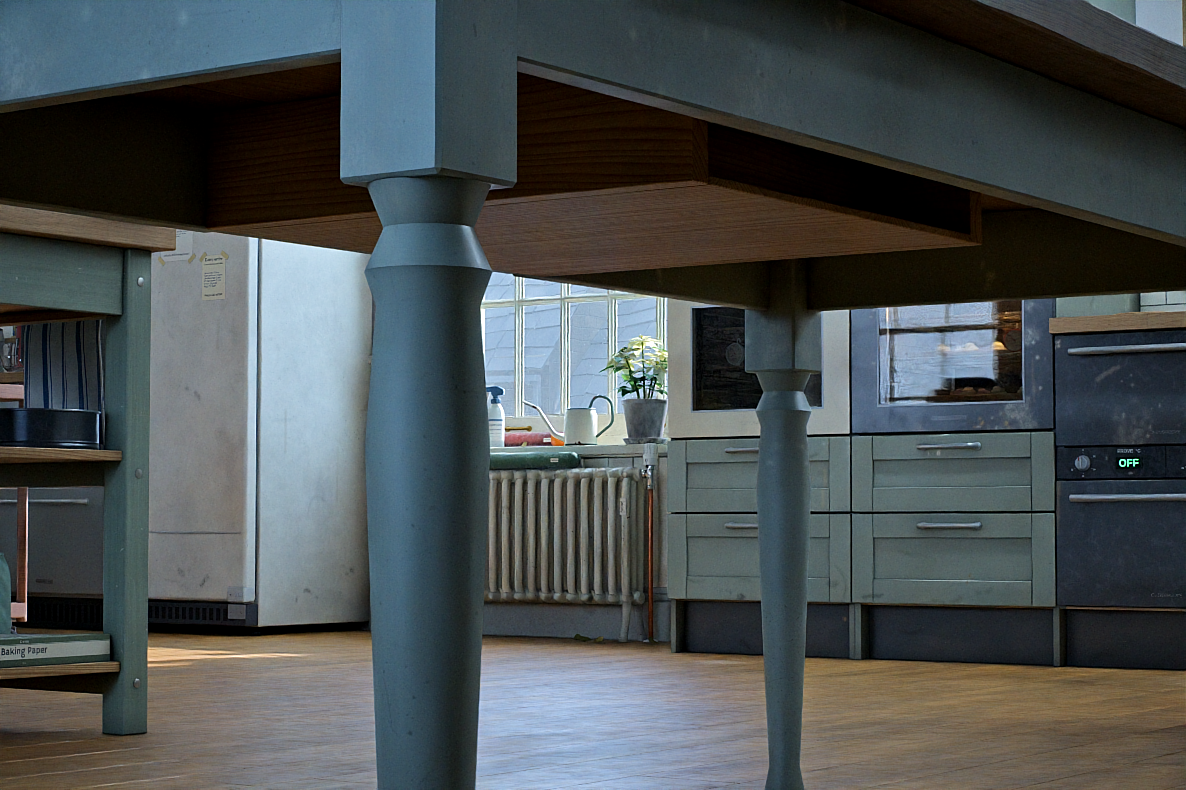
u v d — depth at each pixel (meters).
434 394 1.316
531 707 4.756
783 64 1.648
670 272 2.853
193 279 7.811
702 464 6.689
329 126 2.116
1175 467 5.880
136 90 1.491
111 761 3.665
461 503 1.318
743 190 1.956
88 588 7.999
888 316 6.456
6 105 1.543
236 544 7.647
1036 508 6.087
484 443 1.334
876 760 3.698
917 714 4.577
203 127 2.201
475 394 1.330
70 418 4.070
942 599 6.231
